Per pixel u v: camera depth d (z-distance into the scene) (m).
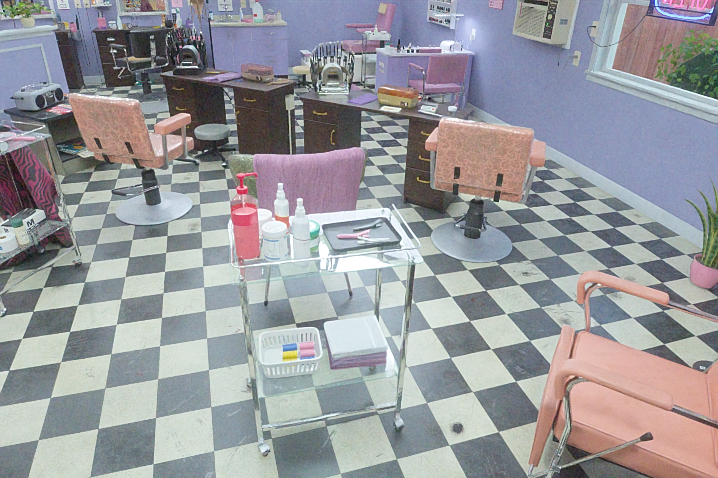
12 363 2.321
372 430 2.066
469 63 6.222
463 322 2.705
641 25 6.890
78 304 2.737
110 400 2.154
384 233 1.794
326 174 2.368
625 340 2.603
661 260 3.336
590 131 4.449
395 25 8.417
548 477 1.718
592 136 4.434
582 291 1.942
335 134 3.986
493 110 5.949
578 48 4.449
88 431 2.006
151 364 2.356
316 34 8.107
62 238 3.131
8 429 1.992
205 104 4.728
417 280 3.048
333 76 4.089
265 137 4.374
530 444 2.020
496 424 2.107
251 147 4.505
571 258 3.327
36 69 4.599
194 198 3.975
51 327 2.559
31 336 2.492
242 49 7.406
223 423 2.072
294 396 2.215
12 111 4.111
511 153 2.800
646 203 3.933
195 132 4.476
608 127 4.235
